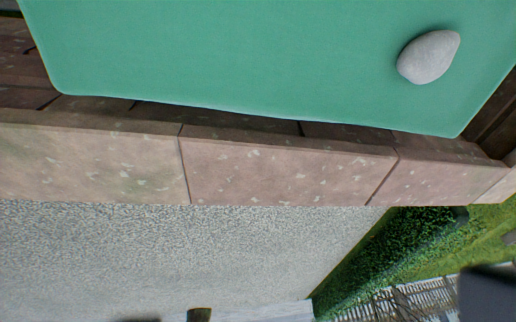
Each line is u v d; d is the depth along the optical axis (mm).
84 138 374
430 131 494
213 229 2015
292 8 283
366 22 312
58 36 240
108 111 462
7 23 618
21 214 1401
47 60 252
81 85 286
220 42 296
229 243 2273
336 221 2351
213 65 315
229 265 2704
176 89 323
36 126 339
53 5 217
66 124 361
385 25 320
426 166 651
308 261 3102
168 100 330
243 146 465
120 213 1608
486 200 942
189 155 454
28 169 391
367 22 313
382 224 2621
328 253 3015
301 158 525
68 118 372
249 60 321
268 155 498
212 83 330
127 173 455
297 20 295
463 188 807
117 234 1800
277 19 289
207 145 445
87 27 245
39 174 406
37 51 542
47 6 215
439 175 703
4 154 355
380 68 371
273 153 496
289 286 3895
